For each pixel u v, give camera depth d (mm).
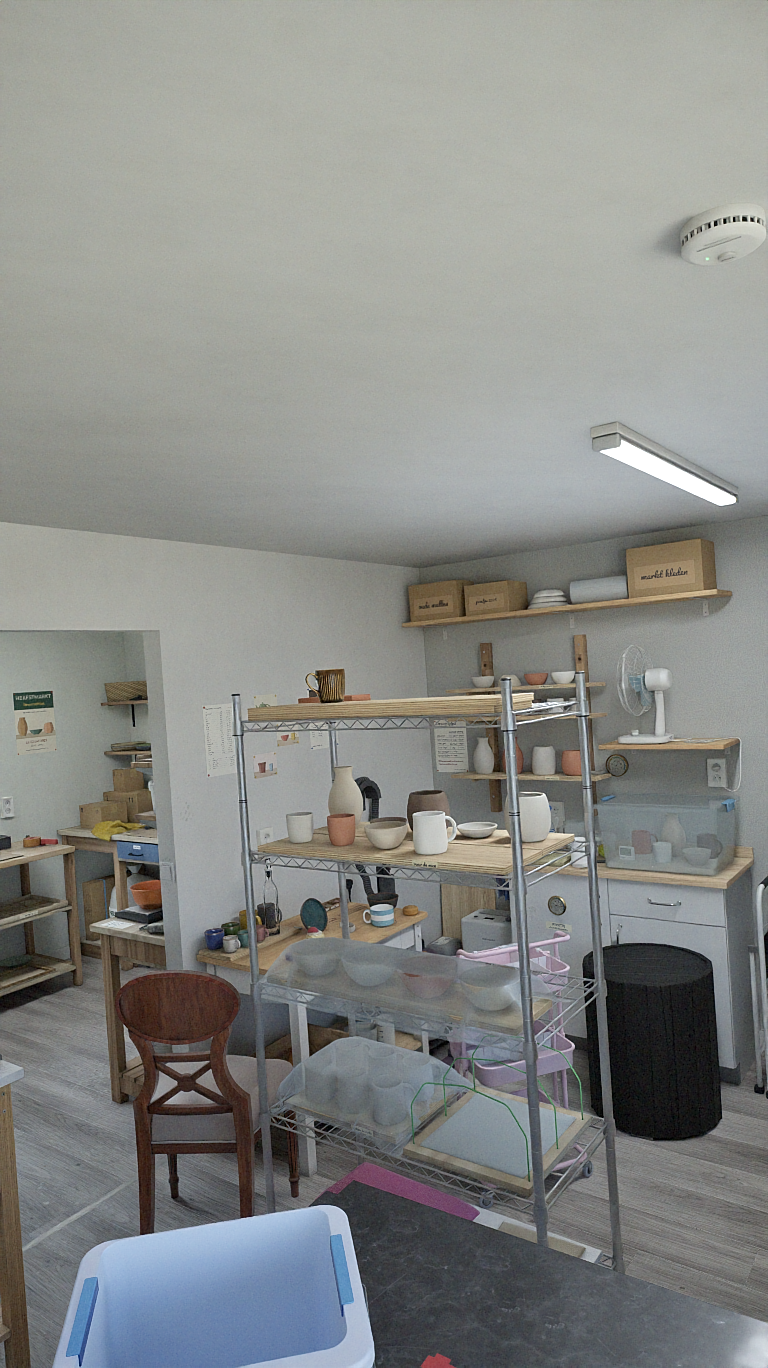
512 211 1121
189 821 3447
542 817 2257
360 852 2283
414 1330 1340
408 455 2343
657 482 2933
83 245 1134
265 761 3814
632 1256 2622
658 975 3334
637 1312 1346
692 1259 2591
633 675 4196
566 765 4184
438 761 4885
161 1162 3315
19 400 1706
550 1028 3191
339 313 1399
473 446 2294
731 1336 1287
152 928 3602
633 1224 2770
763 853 3884
